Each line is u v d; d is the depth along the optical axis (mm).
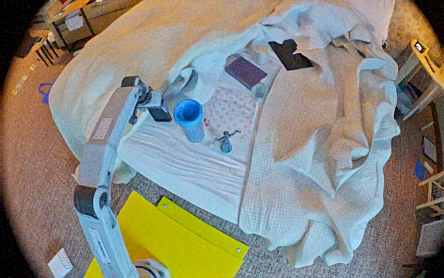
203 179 777
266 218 715
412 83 1742
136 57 864
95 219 353
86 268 1090
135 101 525
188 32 944
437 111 1602
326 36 1083
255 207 731
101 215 354
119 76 870
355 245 681
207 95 914
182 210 1306
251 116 884
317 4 997
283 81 969
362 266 1126
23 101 1745
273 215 711
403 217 1252
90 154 386
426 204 1137
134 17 1188
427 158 1470
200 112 681
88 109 835
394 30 1395
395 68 971
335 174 699
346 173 676
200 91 880
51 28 1632
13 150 1452
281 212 712
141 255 720
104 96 854
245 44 1005
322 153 789
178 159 808
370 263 1128
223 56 983
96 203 347
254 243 1238
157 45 891
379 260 1128
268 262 1185
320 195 729
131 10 1242
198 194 777
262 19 1076
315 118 872
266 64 1021
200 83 875
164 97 881
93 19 1790
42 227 1169
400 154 1488
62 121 1083
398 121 1634
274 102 918
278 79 973
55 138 1518
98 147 391
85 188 351
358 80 882
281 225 700
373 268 1107
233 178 784
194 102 699
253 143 835
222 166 804
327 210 670
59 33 1682
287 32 1100
